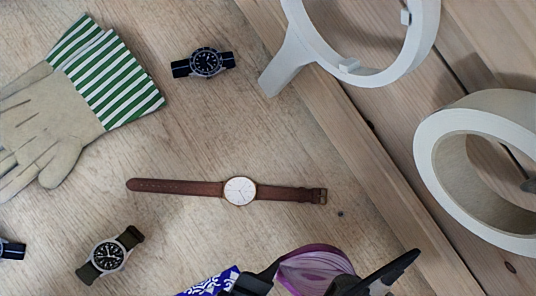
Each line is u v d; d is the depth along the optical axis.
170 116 0.534
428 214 0.455
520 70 0.247
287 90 0.535
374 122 0.456
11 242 0.526
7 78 0.539
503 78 0.260
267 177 0.529
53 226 0.527
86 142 0.514
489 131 0.237
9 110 0.511
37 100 0.513
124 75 0.512
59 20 0.543
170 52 0.539
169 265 0.523
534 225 0.263
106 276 0.523
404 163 0.451
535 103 0.224
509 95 0.235
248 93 0.535
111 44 0.515
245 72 0.537
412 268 0.521
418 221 0.455
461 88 0.323
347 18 0.394
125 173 0.530
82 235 0.526
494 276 0.425
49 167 0.507
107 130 0.516
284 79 0.436
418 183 0.449
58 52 0.533
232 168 0.530
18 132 0.509
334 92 0.464
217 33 0.540
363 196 0.527
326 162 0.529
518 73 0.249
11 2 0.545
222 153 0.531
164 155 0.531
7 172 0.517
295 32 0.367
